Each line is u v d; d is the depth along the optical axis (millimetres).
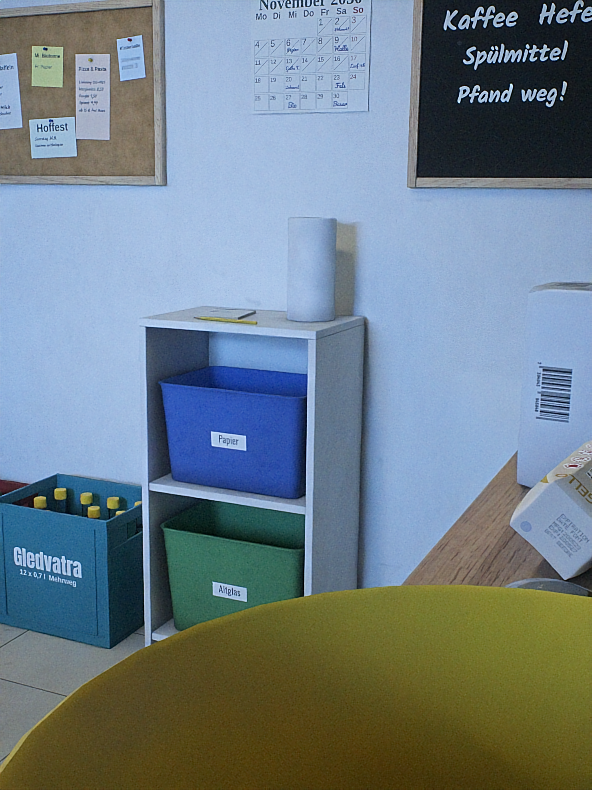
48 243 2615
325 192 2262
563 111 1998
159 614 2350
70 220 2572
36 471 2778
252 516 2464
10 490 2717
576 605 218
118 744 180
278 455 2118
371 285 2258
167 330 2257
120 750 181
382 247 2230
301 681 214
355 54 2169
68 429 2703
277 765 211
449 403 2232
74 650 2334
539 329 586
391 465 2320
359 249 2254
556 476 461
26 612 2429
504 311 2141
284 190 2304
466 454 2237
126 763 182
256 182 2330
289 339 2352
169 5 2339
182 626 2322
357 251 2257
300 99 2241
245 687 207
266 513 2446
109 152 2467
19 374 2739
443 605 223
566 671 218
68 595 2362
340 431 2188
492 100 2052
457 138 2097
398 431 2297
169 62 2367
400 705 222
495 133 2062
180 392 2187
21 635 2410
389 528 2352
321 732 216
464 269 2161
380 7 2131
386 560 2371
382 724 221
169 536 2271
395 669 222
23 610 2432
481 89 2057
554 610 220
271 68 2257
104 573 2299
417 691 222
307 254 2112
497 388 2179
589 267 2050
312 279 2122
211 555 2234
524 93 2022
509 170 2064
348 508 2288
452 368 2214
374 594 221
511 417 2178
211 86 2333
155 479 2271
